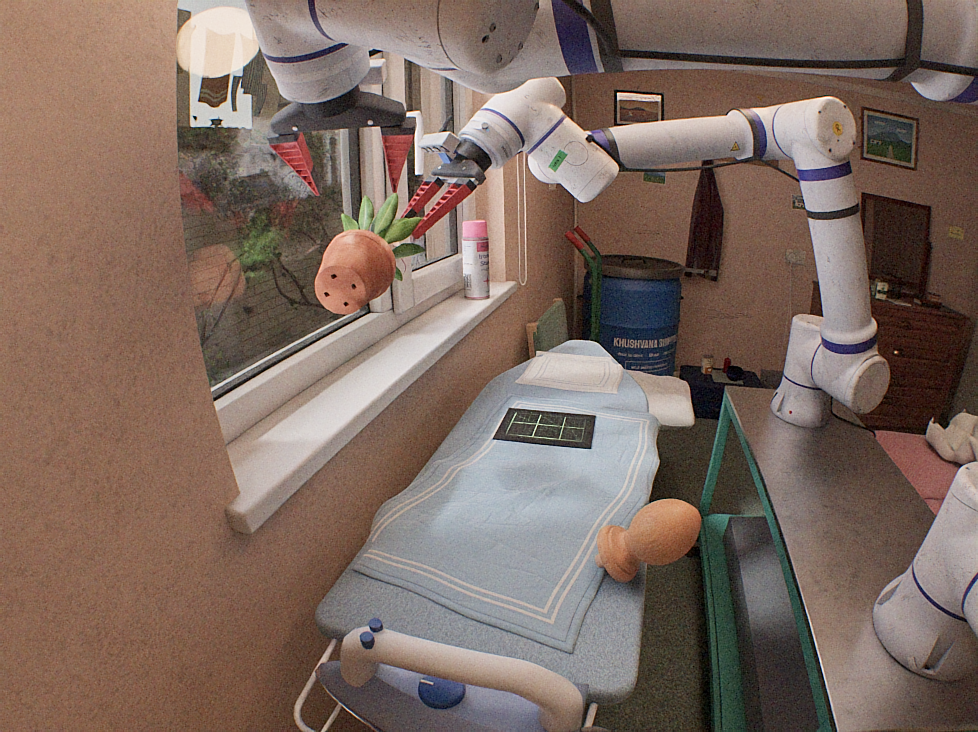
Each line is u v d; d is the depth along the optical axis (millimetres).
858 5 224
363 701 357
